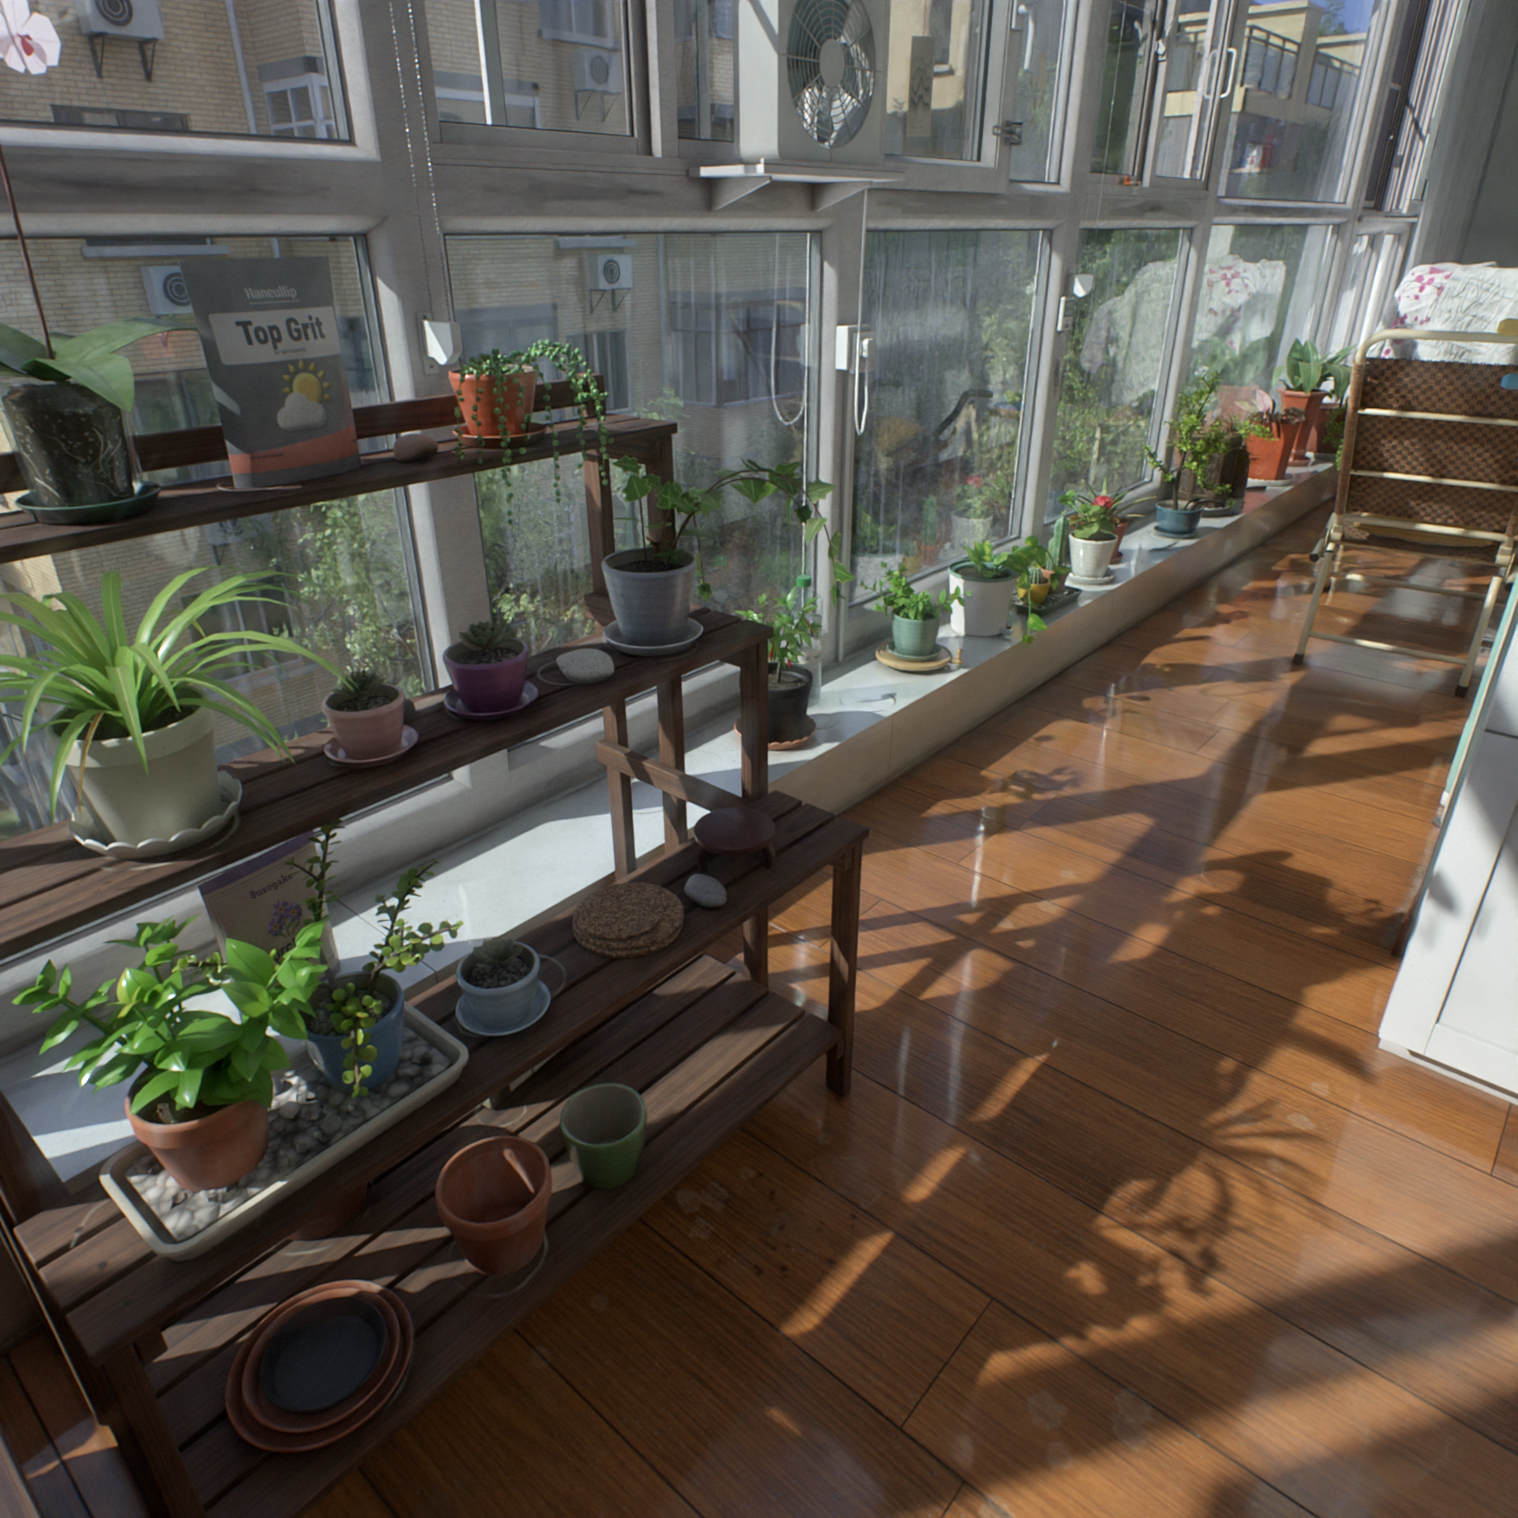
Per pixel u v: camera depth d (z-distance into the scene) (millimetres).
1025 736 2644
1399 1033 1540
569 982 1080
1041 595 2933
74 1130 1266
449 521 1658
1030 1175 1419
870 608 2693
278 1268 1152
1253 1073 1588
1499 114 5308
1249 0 3339
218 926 1365
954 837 2208
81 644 851
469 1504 1056
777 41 1687
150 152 1213
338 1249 1173
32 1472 1085
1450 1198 1382
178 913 1509
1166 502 3716
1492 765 1341
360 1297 1101
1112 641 3247
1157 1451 1098
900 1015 1709
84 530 863
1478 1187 1397
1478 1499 1055
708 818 1291
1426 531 2870
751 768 1429
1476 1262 1296
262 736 817
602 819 1928
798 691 2131
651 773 1553
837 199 2039
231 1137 799
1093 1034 1666
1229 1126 1494
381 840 1736
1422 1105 1528
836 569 1191
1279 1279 1277
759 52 1715
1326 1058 1616
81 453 867
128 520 892
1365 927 1917
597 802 1985
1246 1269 1289
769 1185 1406
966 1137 1478
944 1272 1287
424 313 1521
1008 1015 1707
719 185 1851
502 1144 1192
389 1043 903
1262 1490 1063
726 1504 1054
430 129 1455
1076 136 2775
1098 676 2996
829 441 2355
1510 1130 1485
